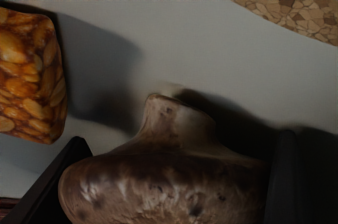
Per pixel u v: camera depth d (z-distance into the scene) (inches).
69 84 6.79
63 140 7.85
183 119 5.93
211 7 5.19
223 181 5.40
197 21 5.37
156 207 5.41
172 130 5.94
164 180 5.36
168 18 5.46
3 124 6.60
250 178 5.53
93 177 5.59
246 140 6.57
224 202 5.39
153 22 5.56
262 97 5.91
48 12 5.92
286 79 5.60
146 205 5.41
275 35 5.21
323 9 4.49
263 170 5.73
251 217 5.54
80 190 5.65
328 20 4.56
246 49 5.46
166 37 5.67
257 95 5.91
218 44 5.52
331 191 6.83
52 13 5.91
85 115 7.20
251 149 6.67
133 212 5.47
